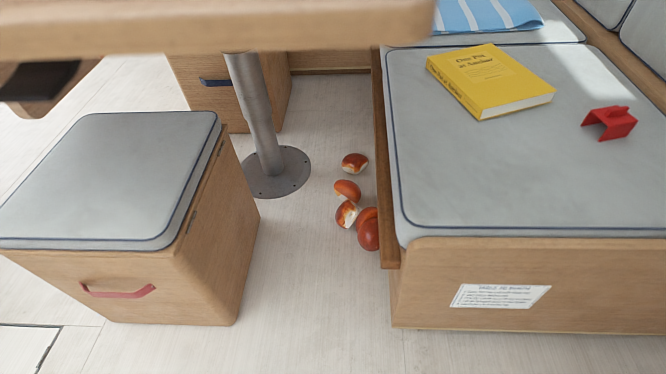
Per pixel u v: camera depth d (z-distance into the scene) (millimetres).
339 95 1471
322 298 864
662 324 664
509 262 502
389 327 806
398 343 780
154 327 839
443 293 599
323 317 831
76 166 636
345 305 848
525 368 730
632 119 546
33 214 566
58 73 311
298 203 1078
